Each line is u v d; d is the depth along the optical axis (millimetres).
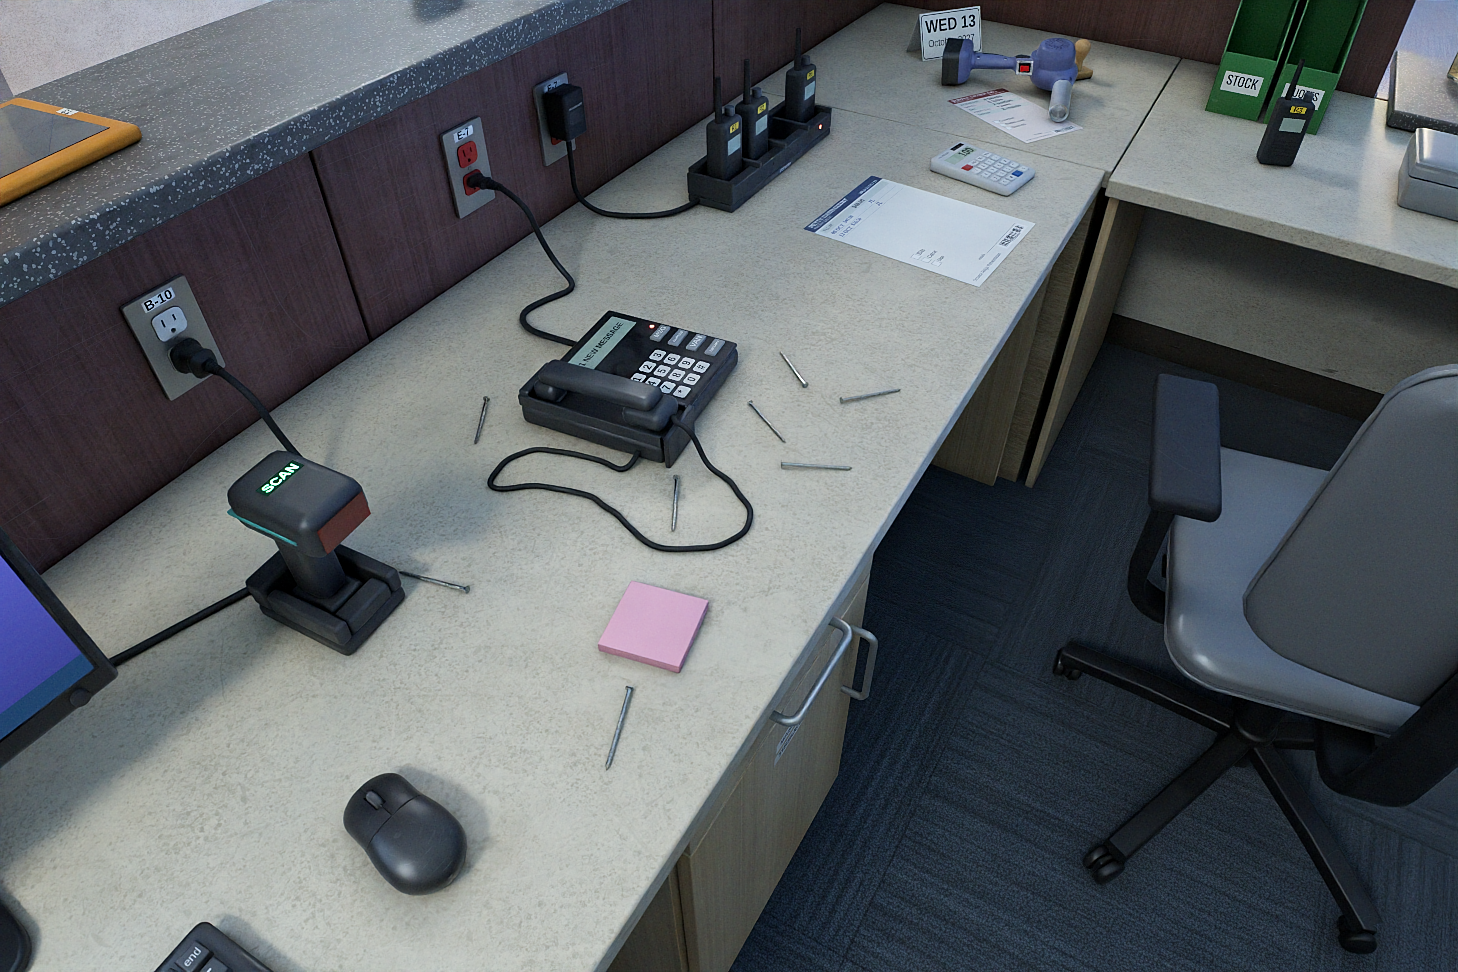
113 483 902
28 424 807
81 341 824
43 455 829
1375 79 1736
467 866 662
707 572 866
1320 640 900
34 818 681
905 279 1240
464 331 1153
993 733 1568
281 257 984
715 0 1537
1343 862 1287
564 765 721
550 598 843
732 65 1661
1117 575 1823
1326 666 922
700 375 1031
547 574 864
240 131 777
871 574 1827
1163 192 1438
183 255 884
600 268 1261
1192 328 2240
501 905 641
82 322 819
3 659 572
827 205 1394
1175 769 1514
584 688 773
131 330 863
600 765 721
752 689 773
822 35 1934
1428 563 768
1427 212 1396
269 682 775
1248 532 1236
